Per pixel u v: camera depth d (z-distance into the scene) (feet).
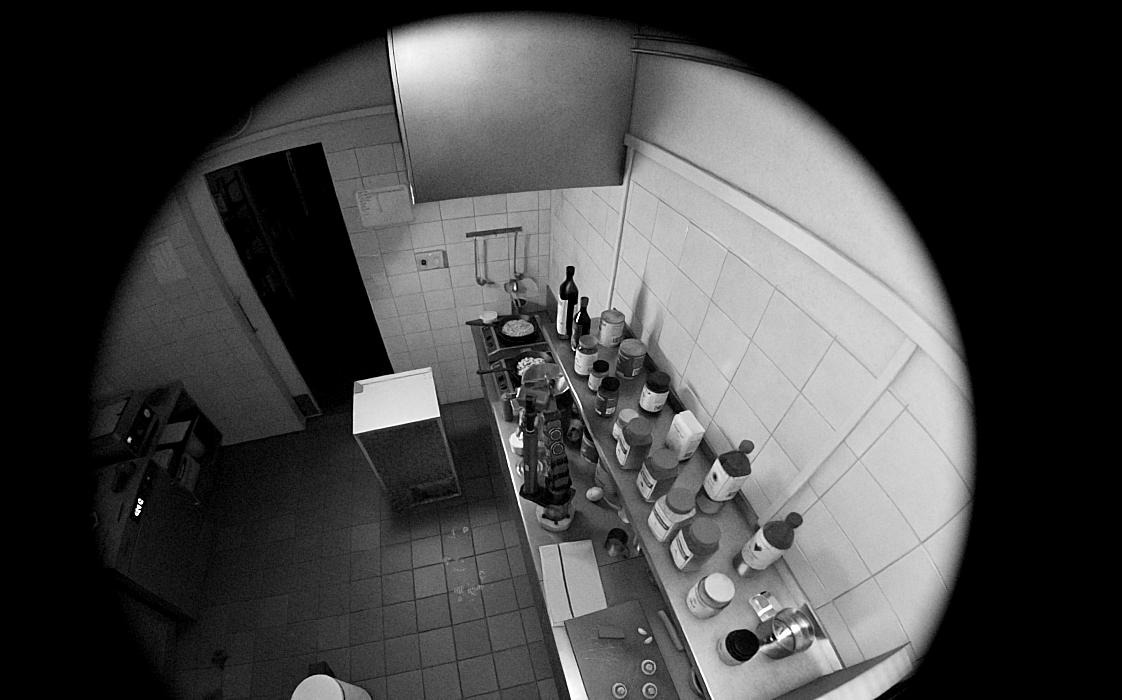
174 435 8.660
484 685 6.766
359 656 7.049
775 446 3.160
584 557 5.197
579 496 5.819
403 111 3.567
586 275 6.612
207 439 9.878
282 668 6.850
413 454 7.687
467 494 9.323
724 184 2.948
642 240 4.566
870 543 2.374
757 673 2.791
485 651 7.139
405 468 7.947
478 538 8.598
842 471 2.533
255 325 8.458
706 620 3.070
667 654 4.428
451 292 8.686
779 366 2.942
